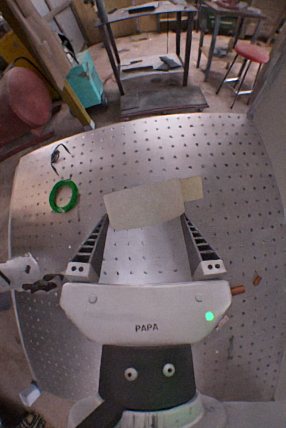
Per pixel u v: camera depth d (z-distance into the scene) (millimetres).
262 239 418
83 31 1634
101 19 621
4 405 1067
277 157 402
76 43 1556
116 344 64
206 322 70
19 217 598
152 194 124
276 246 404
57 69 653
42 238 548
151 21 1584
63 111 1619
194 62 1450
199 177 213
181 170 499
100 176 544
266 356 332
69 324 474
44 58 515
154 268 464
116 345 59
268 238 414
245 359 349
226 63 1378
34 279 498
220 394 330
